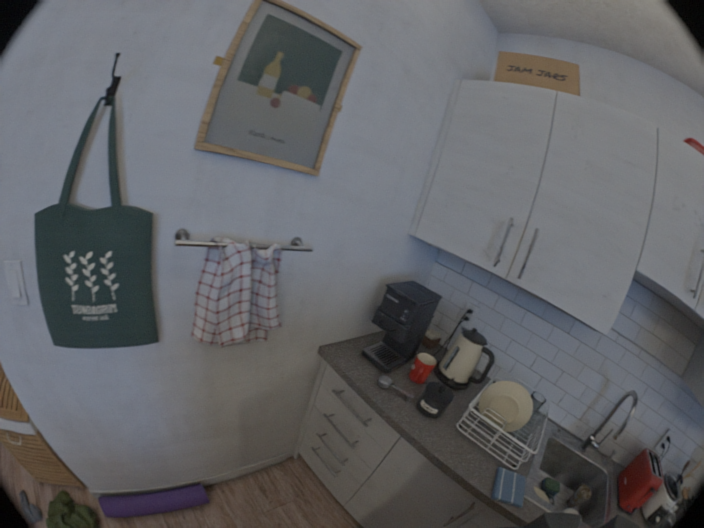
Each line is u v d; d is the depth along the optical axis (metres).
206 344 0.603
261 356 0.818
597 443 0.553
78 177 0.285
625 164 0.425
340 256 0.867
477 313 1.136
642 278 0.463
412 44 0.650
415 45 0.658
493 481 0.510
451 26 0.699
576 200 0.575
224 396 0.774
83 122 0.244
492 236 0.798
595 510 0.315
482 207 0.821
